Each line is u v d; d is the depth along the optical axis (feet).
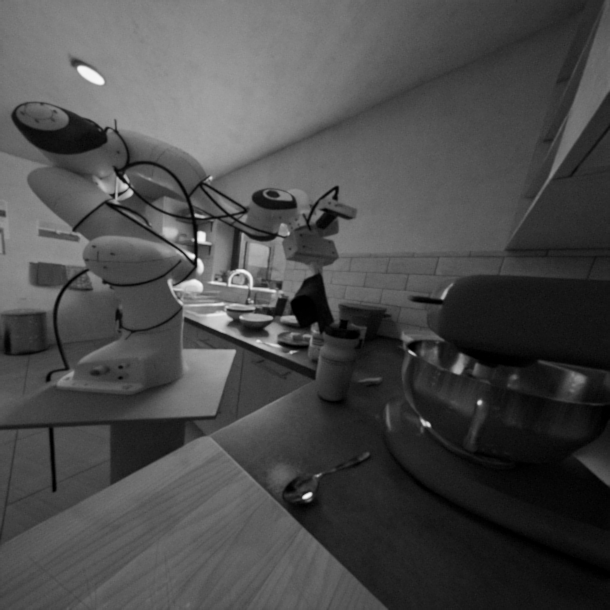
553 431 0.647
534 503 0.703
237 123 4.067
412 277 3.124
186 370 1.663
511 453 0.718
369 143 3.488
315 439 1.027
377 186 3.429
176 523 0.599
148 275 1.205
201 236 6.582
